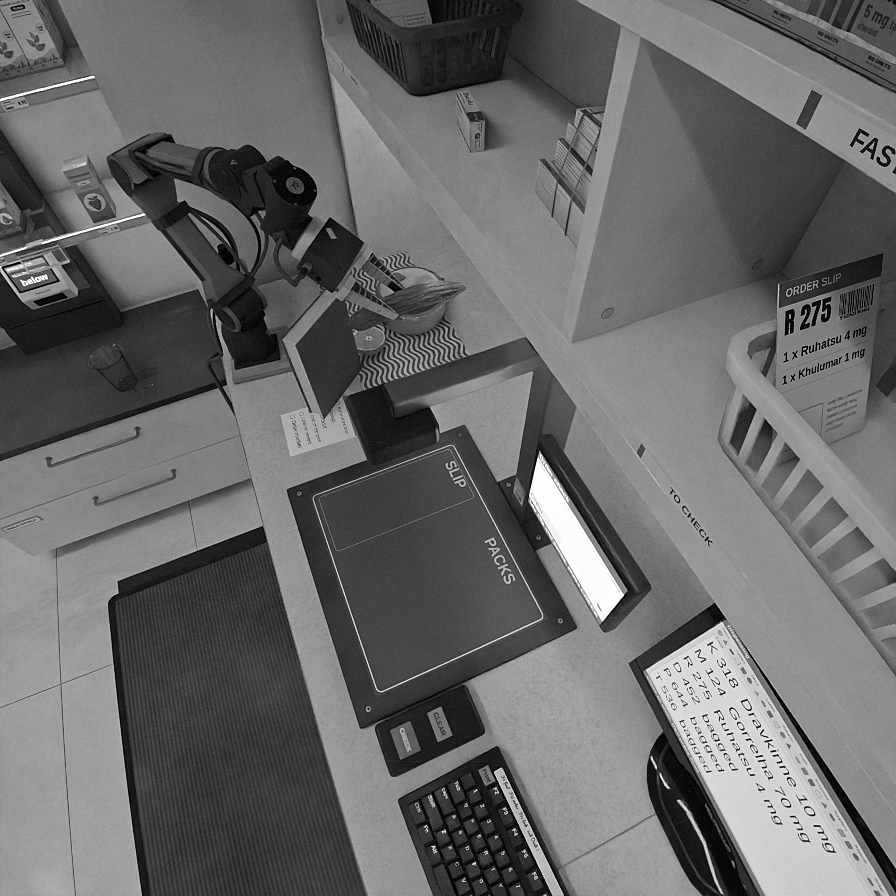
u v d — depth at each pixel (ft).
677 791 2.206
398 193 3.952
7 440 4.649
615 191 1.177
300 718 5.125
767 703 1.581
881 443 1.350
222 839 4.565
